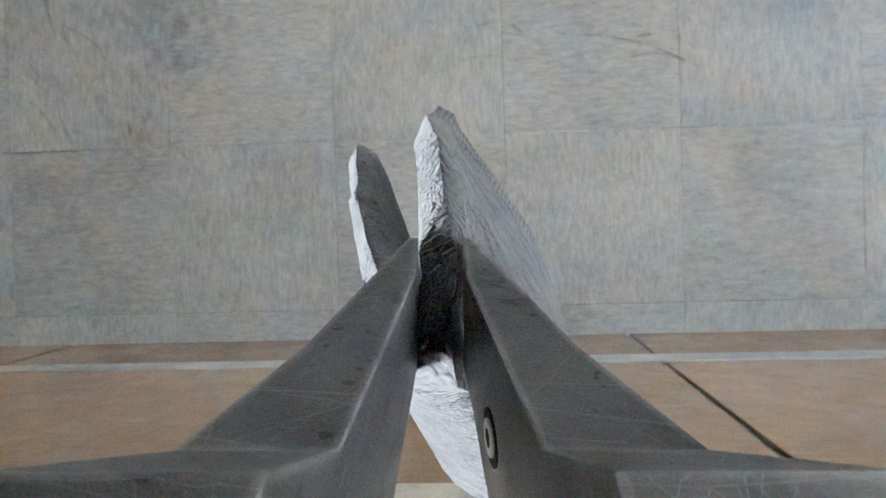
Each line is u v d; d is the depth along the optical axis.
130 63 1.346
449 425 0.150
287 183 1.330
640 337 1.144
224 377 0.924
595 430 0.075
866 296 1.264
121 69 1.348
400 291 0.105
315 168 1.326
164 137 1.344
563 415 0.078
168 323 1.350
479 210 0.162
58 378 0.951
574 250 1.297
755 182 1.273
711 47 1.274
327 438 0.074
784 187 1.270
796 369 0.867
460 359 0.122
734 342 1.071
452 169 0.140
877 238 1.261
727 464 0.057
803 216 1.268
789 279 1.272
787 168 1.269
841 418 0.651
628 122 1.286
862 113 1.259
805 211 1.268
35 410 0.775
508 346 0.091
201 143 1.340
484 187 0.211
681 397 0.746
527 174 1.300
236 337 1.342
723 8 1.272
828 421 0.643
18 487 0.051
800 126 1.266
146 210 1.349
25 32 1.359
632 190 1.288
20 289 1.368
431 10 1.306
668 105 1.281
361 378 0.085
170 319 1.350
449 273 0.118
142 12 1.343
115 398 0.822
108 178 1.353
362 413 0.082
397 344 0.100
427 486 0.325
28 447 0.637
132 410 0.762
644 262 1.288
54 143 1.359
